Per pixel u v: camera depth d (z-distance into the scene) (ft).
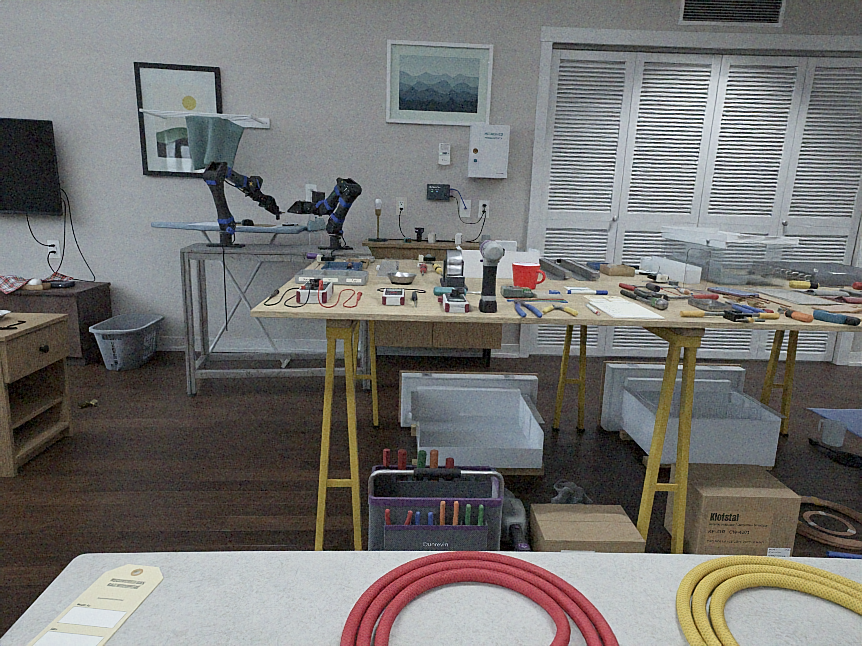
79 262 12.360
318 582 1.860
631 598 1.844
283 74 11.740
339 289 6.076
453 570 1.878
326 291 5.289
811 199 12.932
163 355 12.408
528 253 7.231
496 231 12.605
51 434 7.965
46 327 7.669
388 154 12.158
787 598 1.886
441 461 7.430
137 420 9.021
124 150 11.921
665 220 12.820
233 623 1.683
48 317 7.866
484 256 5.004
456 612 1.750
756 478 6.196
